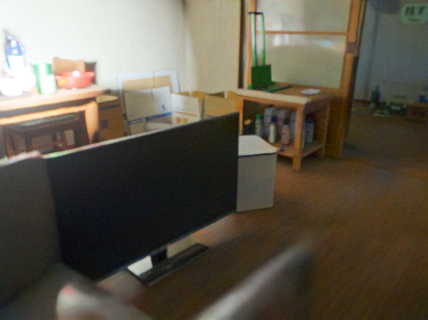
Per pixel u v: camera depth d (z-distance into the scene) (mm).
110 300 756
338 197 2275
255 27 2810
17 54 1904
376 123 4051
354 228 1925
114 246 1419
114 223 1391
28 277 789
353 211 2103
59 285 788
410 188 2413
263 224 1955
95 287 806
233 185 1881
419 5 4344
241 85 3422
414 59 4532
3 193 737
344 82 2750
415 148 3220
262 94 2660
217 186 1788
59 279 819
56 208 1203
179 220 1651
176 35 3623
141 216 1481
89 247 1337
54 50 2740
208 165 1699
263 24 2885
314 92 2654
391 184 2472
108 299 758
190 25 3623
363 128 3844
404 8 4452
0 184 742
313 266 485
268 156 1994
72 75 1809
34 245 791
